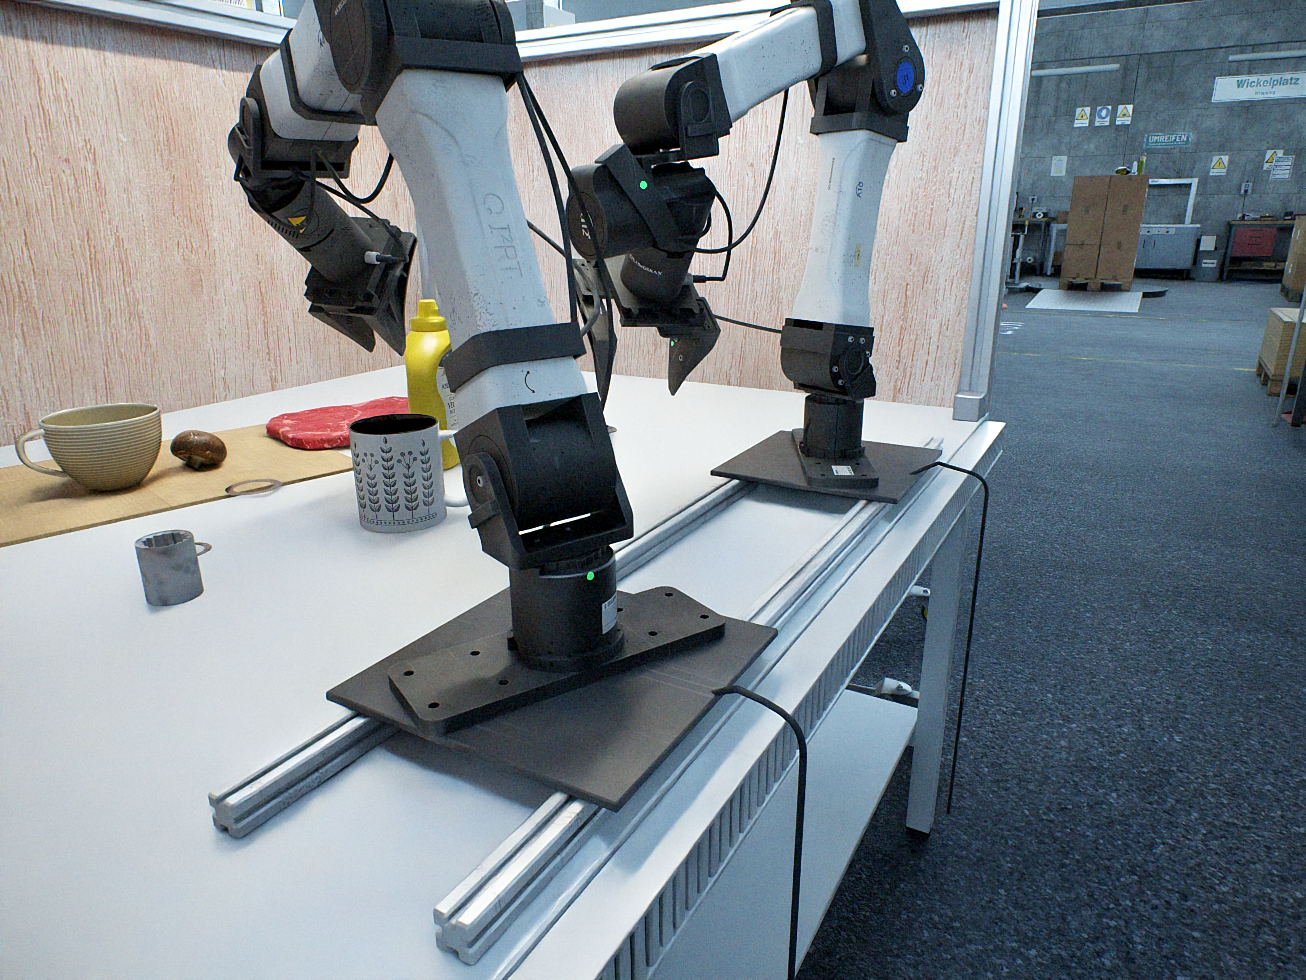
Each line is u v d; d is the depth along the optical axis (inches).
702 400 52.70
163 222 48.50
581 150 57.81
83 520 32.15
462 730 17.43
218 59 49.84
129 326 47.72
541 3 680.83
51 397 44.82
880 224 49.42
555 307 62.46
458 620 22.14
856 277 32.97
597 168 24.98
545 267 61.92
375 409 47.54
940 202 47.49
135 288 47.70
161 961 13.31
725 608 25.04
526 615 18.80
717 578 27.09
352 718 18.49
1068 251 415.00
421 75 18.22
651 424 46.82
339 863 15.30
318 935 13.77
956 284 48.26
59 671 21.82
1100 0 516.46
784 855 43.56
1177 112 510.59
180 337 50.35
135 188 46.91
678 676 19.40
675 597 22.47
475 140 18.70
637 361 60.23
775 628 21.60
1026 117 550.33
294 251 56.14
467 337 18.80
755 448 38.04
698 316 30.21
